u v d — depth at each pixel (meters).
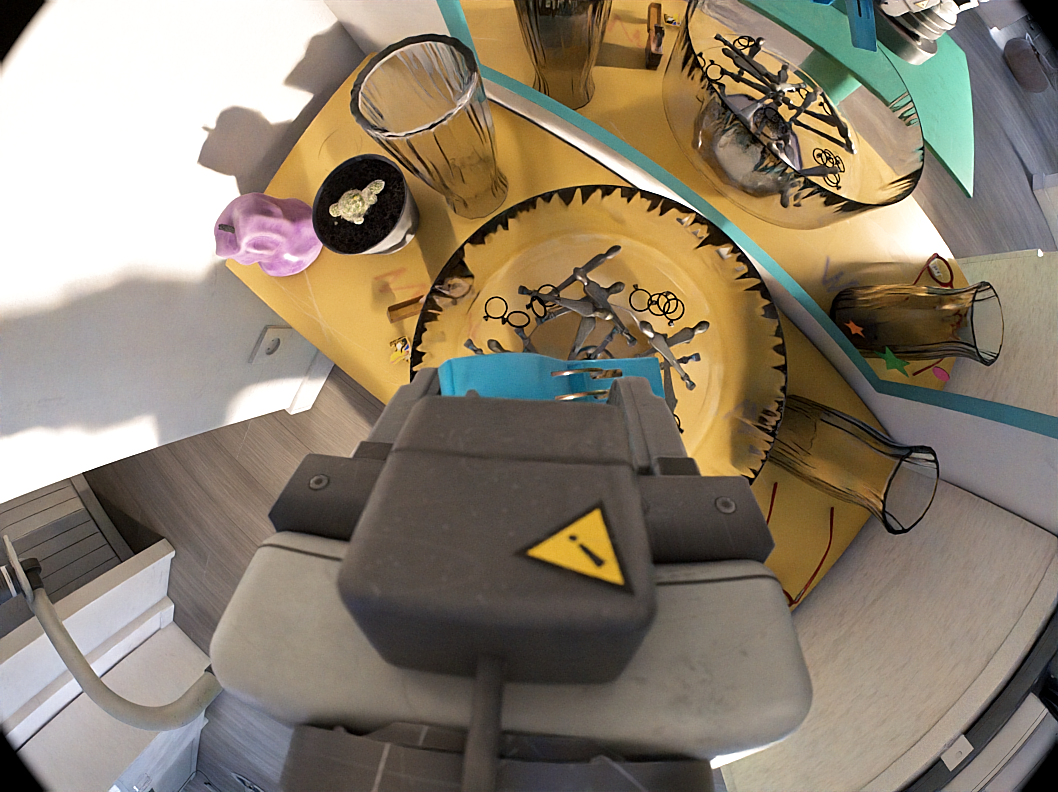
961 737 0.108
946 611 0.221
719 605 0.052
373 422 1.002
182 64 0.185
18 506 0.644
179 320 0.420
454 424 0.054
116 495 1.162
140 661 0.918
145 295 0.335
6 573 0.091
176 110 0.221
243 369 0.644
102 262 0.244
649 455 0.094
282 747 1.326
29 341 0.176
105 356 0.308
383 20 0.277
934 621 0.229
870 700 0.238
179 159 0.269
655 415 0.106
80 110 0.113
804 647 0.379
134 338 0.349
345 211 0.310
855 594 0.362
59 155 0.120
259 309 0.591
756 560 0.063
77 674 0.116
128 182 0.223
